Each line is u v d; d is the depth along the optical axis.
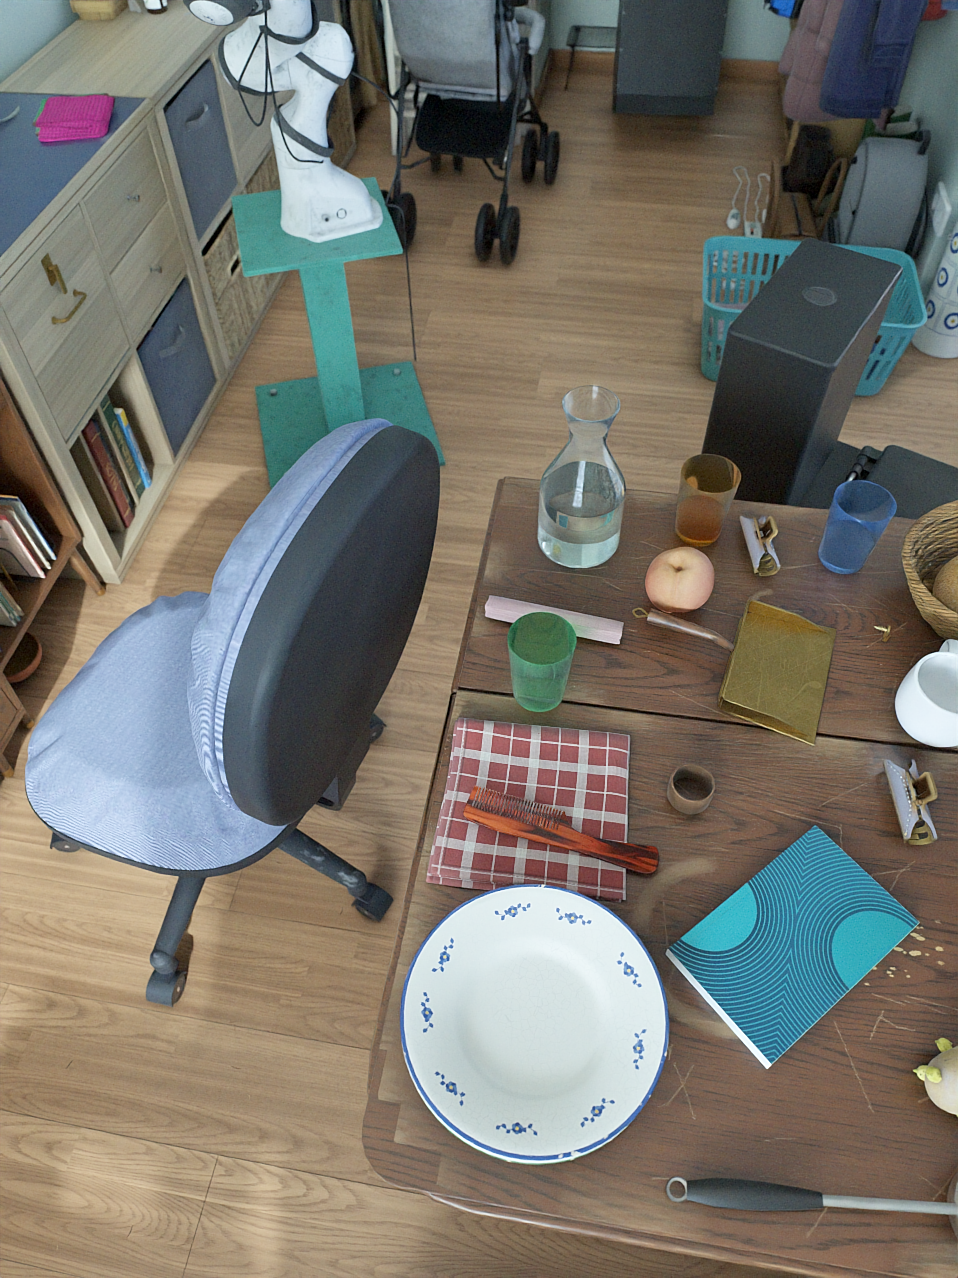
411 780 1.811
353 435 0.928
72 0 2.256
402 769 1.827
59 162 1.803
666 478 2.329
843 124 3.200
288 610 0.817
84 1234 1.347
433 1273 1.314
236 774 0.903
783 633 1.070
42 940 1.623
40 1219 1.359
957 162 2.431
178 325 2.275
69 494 1.911
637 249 3.002
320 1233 1.346
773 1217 0.718
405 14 2.497
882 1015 0.811
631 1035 0.760
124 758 1.314
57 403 1.802
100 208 1.860
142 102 1.970
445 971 0.795
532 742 0.980
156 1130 1.433
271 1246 1.336
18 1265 1.322
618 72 3.245
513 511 1.203
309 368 2.632
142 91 2.009
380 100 3.745
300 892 1.673
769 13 3.637
